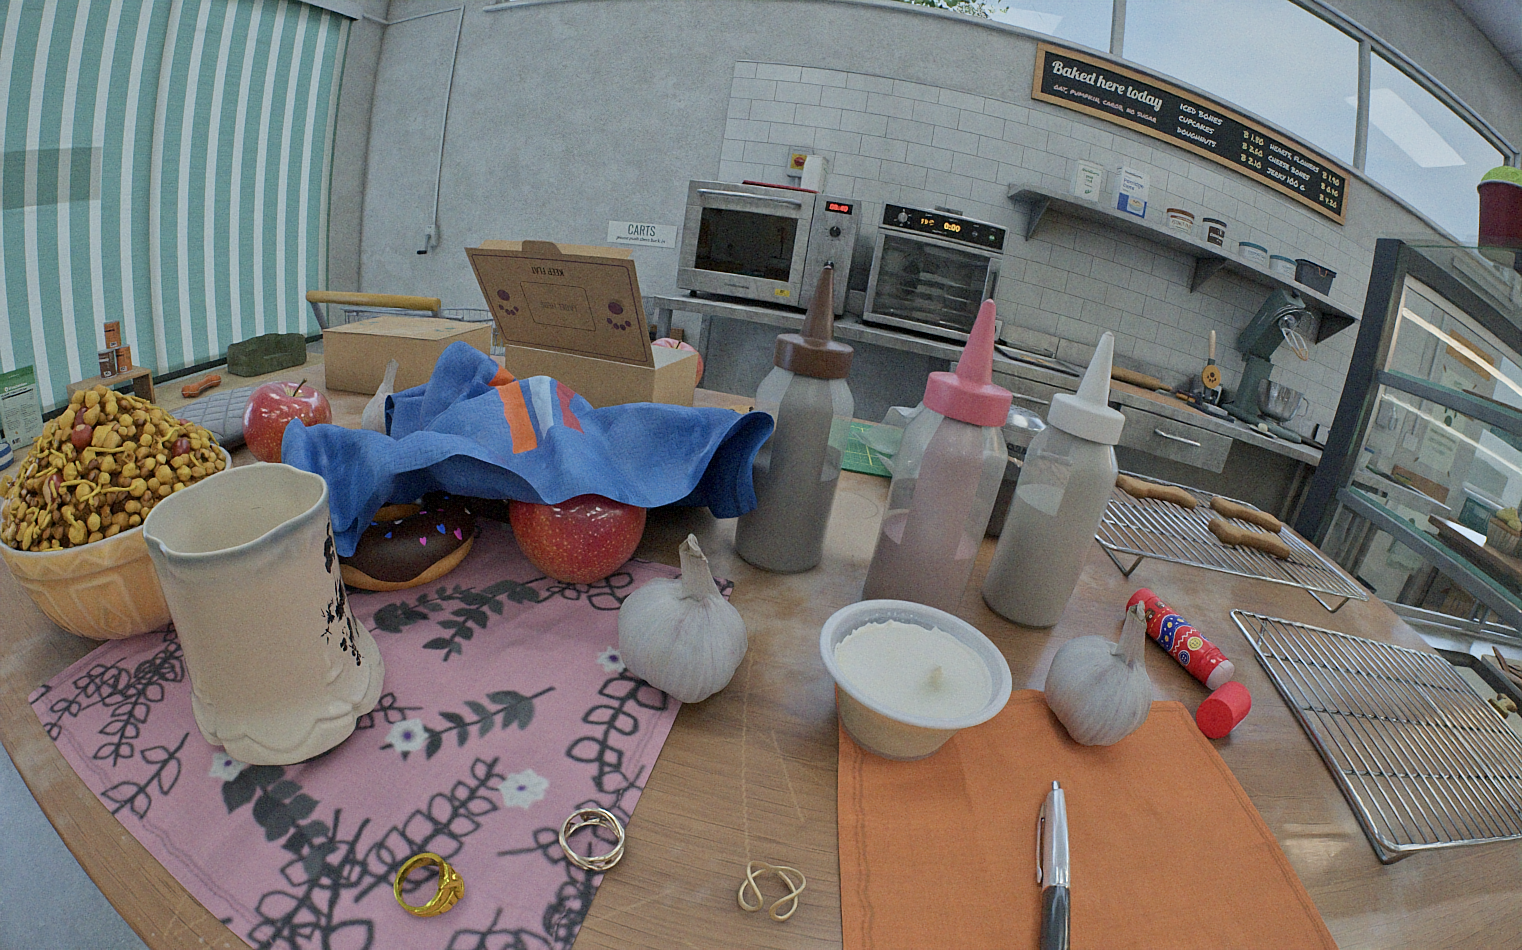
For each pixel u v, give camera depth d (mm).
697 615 229
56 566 125
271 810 139
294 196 2212
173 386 1771
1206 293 2064
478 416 284
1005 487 428
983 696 220
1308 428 2098
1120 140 1929
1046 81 1908
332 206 2513
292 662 148
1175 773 213
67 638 158
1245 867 156
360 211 2732
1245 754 222
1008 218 2180
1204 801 194
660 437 303
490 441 277
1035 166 2069
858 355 2542
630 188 2459
